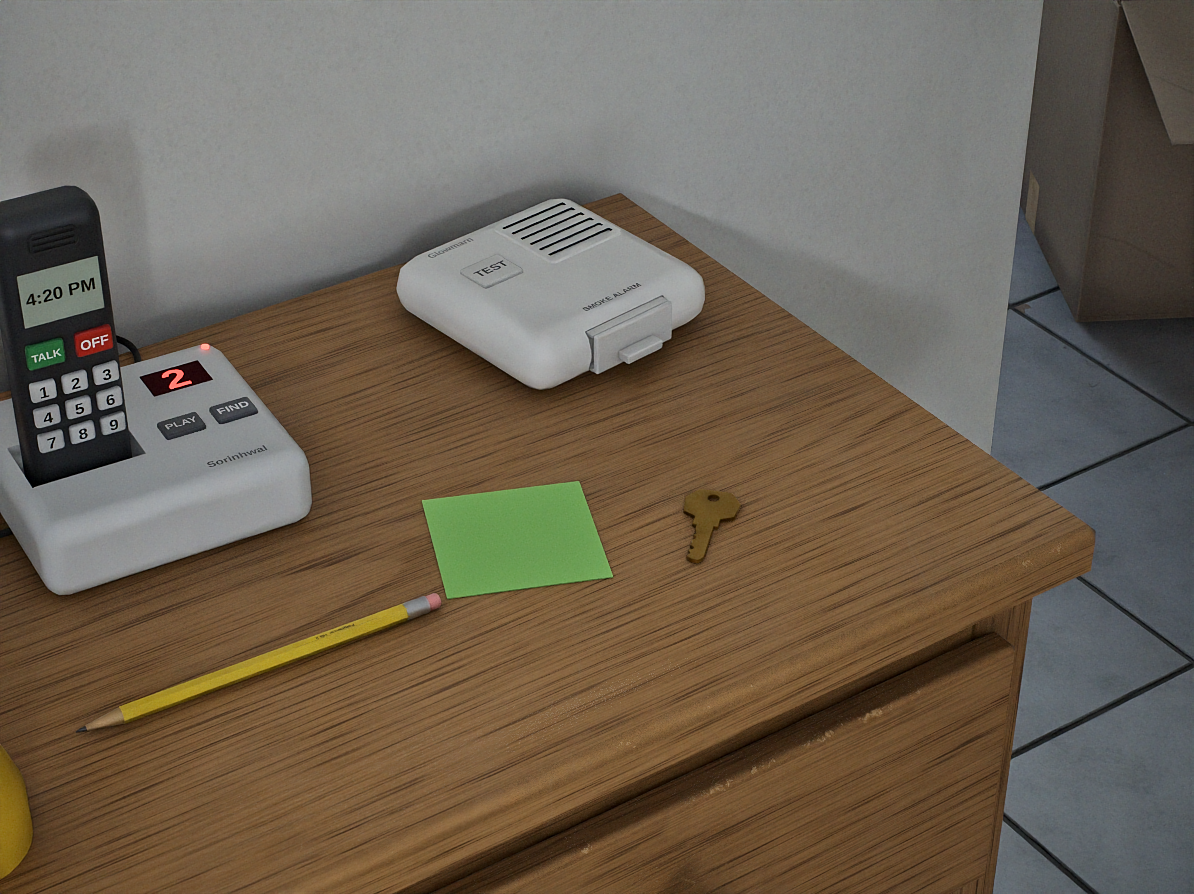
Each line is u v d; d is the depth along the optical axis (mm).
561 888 1008
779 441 1159
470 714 993
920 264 1580
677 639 1033
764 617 1046
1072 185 2871
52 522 1038
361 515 1108
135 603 1054
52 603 1054
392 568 1075
